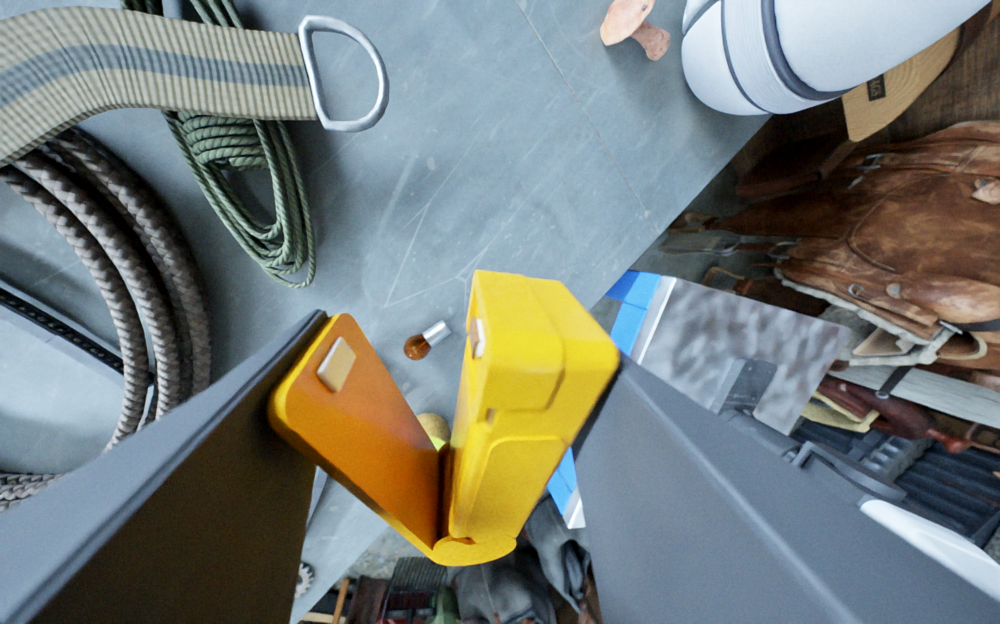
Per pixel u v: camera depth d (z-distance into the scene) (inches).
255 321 7.70
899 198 30.29
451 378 9.99
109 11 4.48
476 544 3.55
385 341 8.89
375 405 2.98
